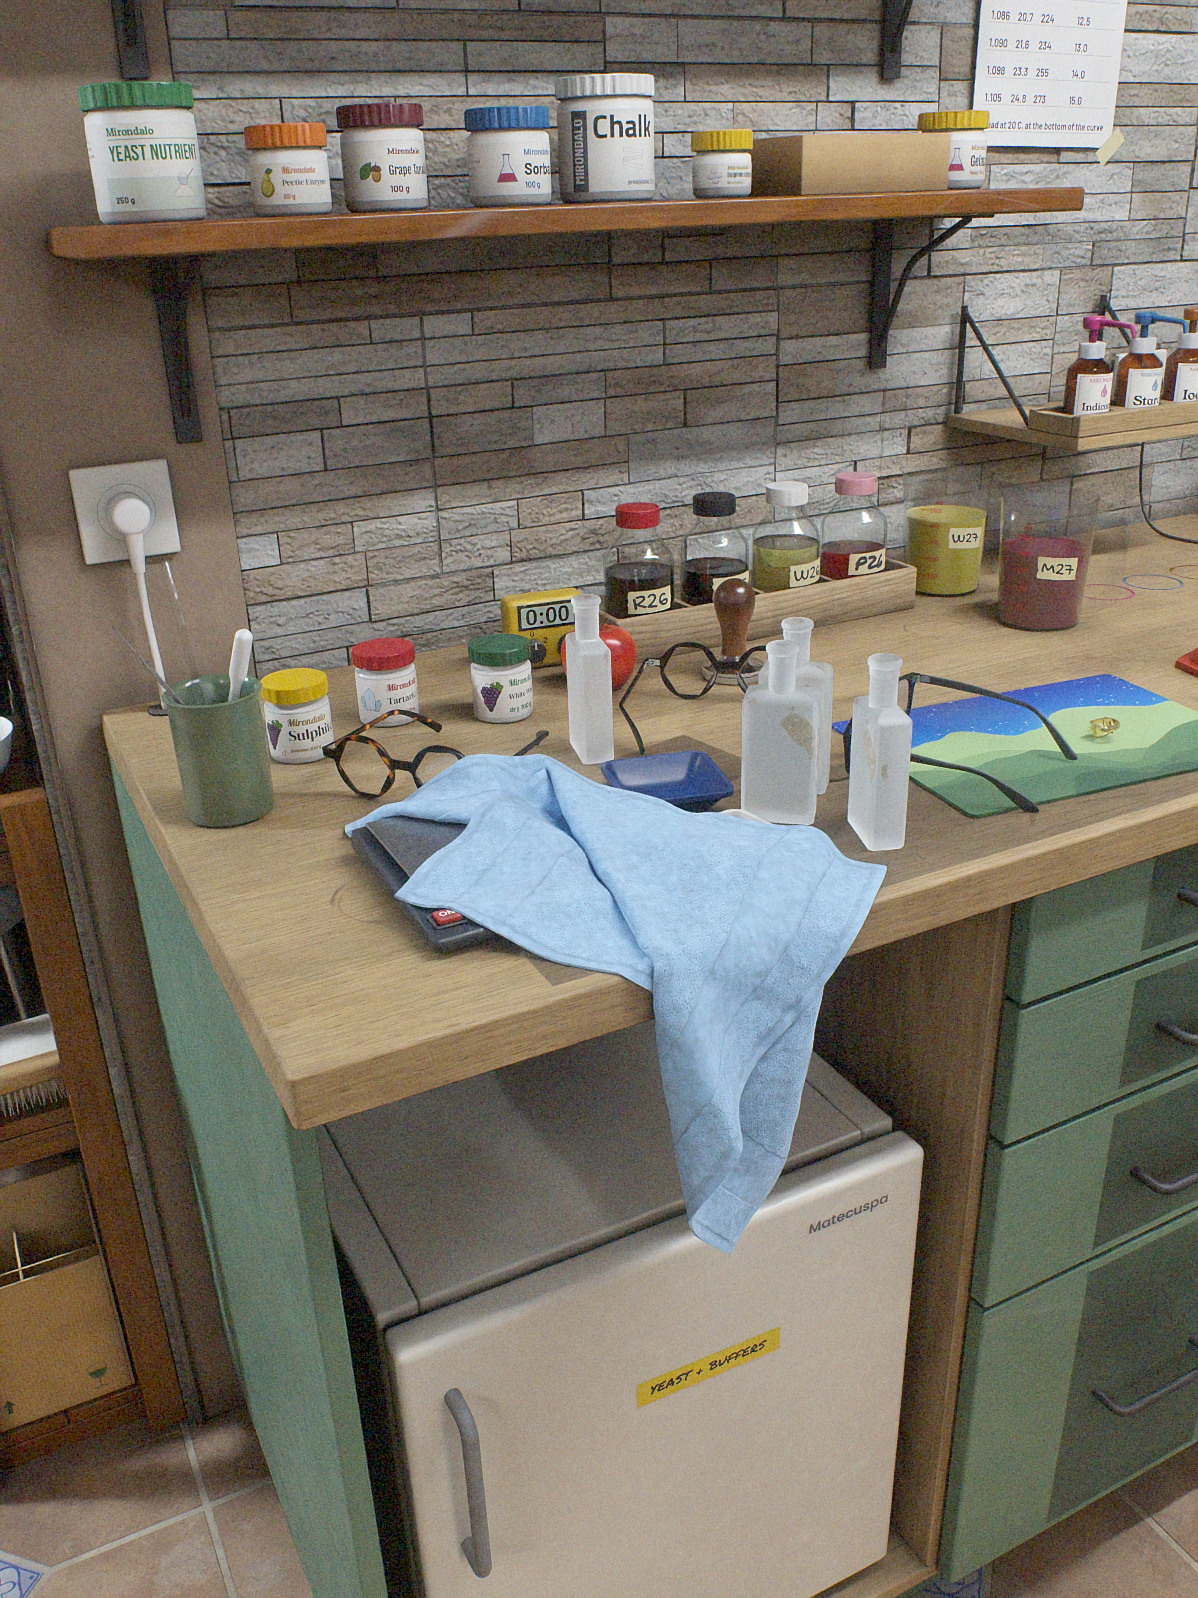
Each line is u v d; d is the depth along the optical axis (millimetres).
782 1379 1072
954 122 1310
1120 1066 1065
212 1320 1550
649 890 845
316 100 1144
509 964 800
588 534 1415
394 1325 919
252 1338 1228
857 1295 1077
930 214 1227
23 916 1655
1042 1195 1080
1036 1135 1050
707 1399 1037
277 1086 740
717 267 1370
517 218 1056
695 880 842
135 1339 1520
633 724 1095
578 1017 778
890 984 1105
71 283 1107
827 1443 1134
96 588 1203
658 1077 1146
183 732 960
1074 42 1460
